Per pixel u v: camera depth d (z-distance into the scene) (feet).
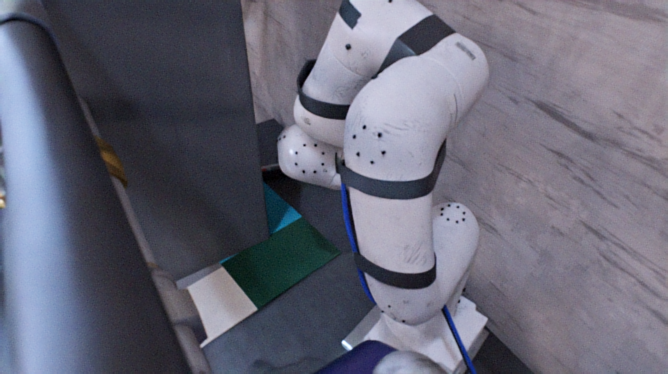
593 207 1.598
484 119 1.888
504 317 2.261
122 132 1.799
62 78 0.769
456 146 2.099
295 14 2.964
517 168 1.833
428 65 1.131
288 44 3.219
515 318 2.190
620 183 1.478
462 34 1.820
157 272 0.983
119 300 0.341
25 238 0.400
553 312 1.956
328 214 2.960
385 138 1.040
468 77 1.193
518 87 1.683
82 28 1.499
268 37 3.472
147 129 1.856
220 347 2.208
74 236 0.393
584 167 1.570
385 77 1.094
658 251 1.451
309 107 1.566
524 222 1.909
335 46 1.368
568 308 1.873
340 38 1.337
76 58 1.542
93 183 0.498
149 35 1.642
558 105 1.568
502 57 1.695
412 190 1.093
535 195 1.804
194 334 0.926
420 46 1.196
